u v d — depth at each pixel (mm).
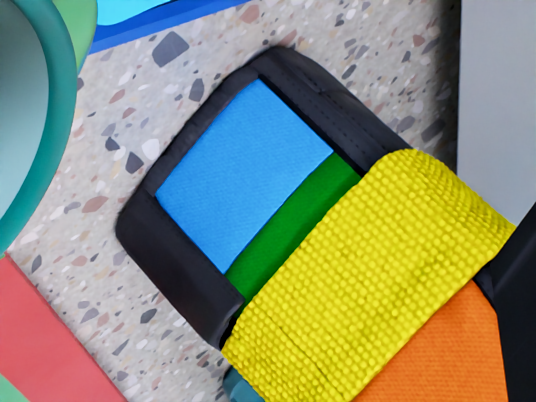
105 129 438
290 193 442
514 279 125
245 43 453
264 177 447
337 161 437
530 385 121
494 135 535
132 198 479
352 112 443
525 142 515
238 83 457
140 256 476
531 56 463
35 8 197
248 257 448
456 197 421
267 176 447
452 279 408
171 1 407
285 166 444
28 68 219
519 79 483
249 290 448
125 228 478
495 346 403
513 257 126
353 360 421
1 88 229
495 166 556
